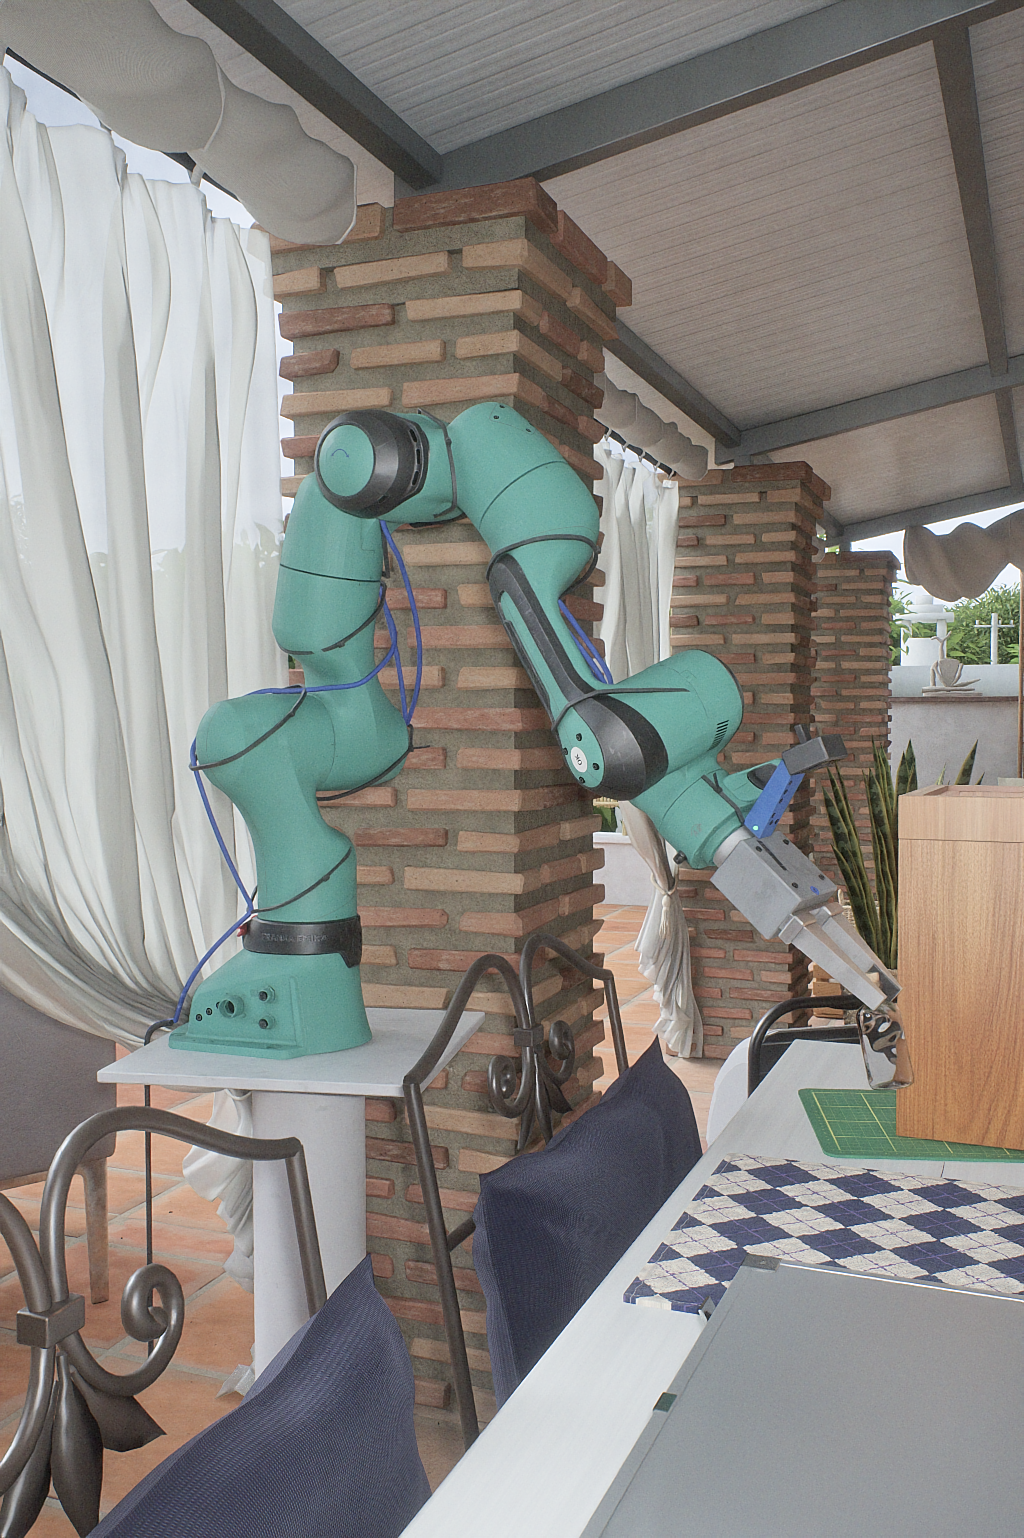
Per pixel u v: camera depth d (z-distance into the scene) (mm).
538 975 2296
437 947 2241
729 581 4507
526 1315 1002
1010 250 3364
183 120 1729
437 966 2227
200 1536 599
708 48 2187
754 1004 4552
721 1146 1247
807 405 4488
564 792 2364
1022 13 2251
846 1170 1167
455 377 2188
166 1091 4218
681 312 3389
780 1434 623
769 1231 1029
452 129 2298
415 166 2303
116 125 1700
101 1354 2475
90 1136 679
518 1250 996
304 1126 1458
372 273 2198
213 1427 659
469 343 2158
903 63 2346
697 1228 1035
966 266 3423
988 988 1228
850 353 3991
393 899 2268
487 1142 2222
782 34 2149
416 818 2246
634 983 5924
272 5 1860
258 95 2092
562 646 1205
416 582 2229
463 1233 1031
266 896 1471
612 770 1168
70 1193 3311
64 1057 2605
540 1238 998
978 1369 685
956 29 2093
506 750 2170
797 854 1261
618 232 2840
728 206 2808
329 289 2252
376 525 1404
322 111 2079
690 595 4577
